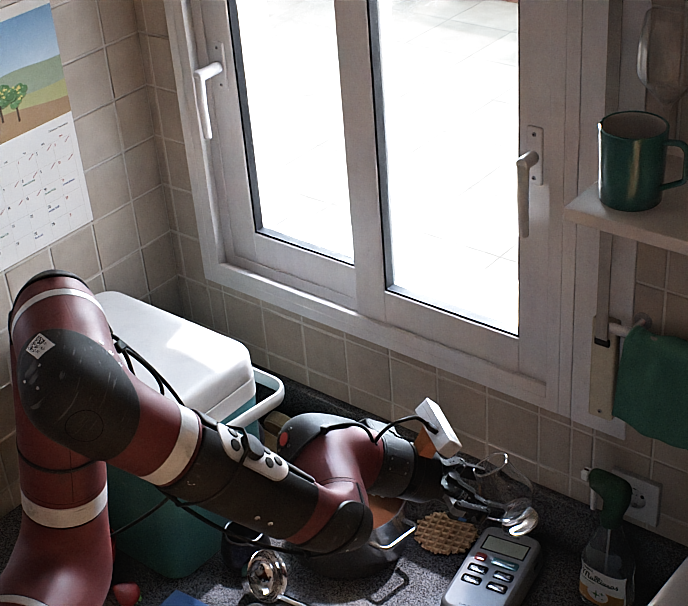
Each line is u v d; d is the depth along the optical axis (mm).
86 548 1526
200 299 2424
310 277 2247
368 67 1876
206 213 2278
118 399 1229
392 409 2209
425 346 2068
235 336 2407
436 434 1616
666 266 1691
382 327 2114
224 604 2006
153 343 2053
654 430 1756
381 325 2114
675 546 1904
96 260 2247
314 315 2216
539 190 1778
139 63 2191
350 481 1500
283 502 1375
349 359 2217
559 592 1976
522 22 1663
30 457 1448
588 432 1927
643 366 1736
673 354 1680
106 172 2204
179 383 1951
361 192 2012
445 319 2025
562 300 1831
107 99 2156
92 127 2147
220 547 2112
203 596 2024
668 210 1449
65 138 2099
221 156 2248
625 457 1902
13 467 2229
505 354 1975
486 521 2129
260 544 1432
